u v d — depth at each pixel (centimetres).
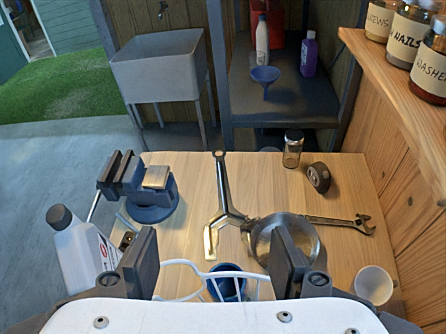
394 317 7.8
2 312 121.4
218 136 216.7
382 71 34.4
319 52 120.9
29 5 644.3
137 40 172.4
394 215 52.0
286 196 64.6
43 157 223.1
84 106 277.0
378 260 49.9
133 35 174.5
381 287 41.9
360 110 73.6
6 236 162.8
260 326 5.8
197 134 221.0
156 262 13.4
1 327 114.4
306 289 9.0
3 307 123.8
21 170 213.9
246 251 55.7
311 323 5.8
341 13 82.3
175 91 153.5
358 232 55.3
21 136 254.5
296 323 5.9
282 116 89.6
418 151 23.8
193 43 172.4
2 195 193.4
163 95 156.5
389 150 55.6
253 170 71.5
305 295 8.7
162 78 146.6
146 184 57.0
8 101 327.3
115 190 62.0
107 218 170.1
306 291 8.9
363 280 45.4
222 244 57.4
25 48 459.2
